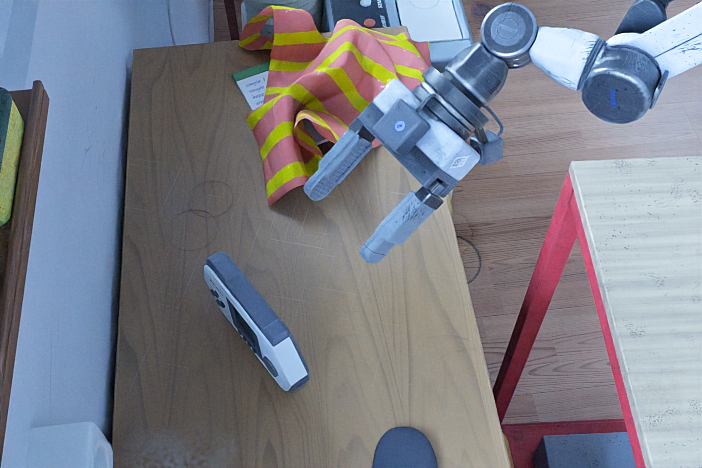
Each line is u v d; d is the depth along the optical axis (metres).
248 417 0.741
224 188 0.894
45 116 0.514
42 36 0.679
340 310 0.804
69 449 0.549
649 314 0.752
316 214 0.873
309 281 0.824
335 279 0.825
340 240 0.853
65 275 0.676
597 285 0.795
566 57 0.645
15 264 0.435
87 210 0.767
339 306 0.807
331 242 0.851
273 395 0.753
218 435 0.732
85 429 0.558
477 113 0.669
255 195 0.888
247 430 0.734
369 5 1.241
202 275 0.830
